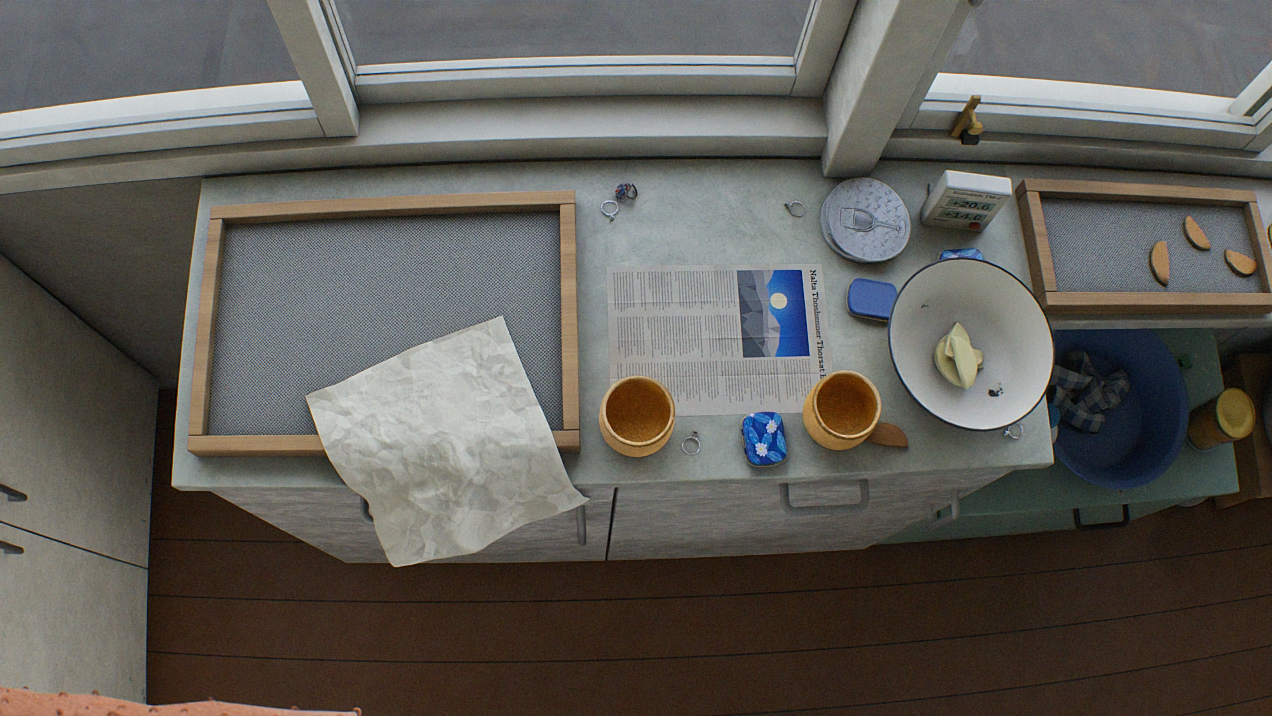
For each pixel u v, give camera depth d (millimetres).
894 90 1043
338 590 2004
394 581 2013
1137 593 2030
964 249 1199
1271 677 1969
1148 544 2063
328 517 1390
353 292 1164
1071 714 1952
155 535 2022
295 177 1225
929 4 895
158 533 2023
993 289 1143
